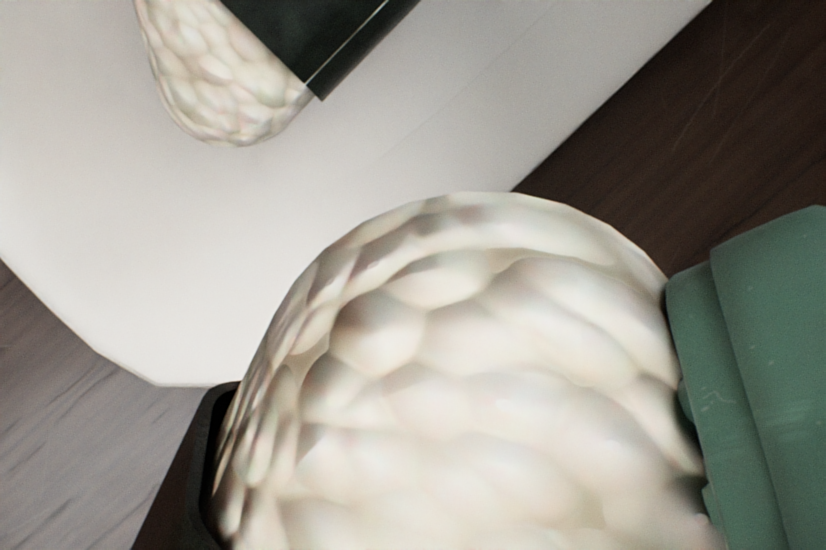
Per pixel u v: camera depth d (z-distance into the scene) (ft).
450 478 0.398
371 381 0.403
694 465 0.406
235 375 1.433
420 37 1.445
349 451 0.401
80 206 1.433
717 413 0.399
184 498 0.433
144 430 1.489
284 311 0.447
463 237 0.425
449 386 0.398
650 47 1.423
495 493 0.398
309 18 1.330
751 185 1.483
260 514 0.413
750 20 1.475
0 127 1.429
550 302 0.410
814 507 0.371
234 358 1.434
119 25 1.439
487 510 0.398
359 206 1.442
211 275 1.440
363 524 0.402
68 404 1.487
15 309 1.483
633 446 0.401
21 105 1.431
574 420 0.398
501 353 0.400
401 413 0.399
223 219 1.443
